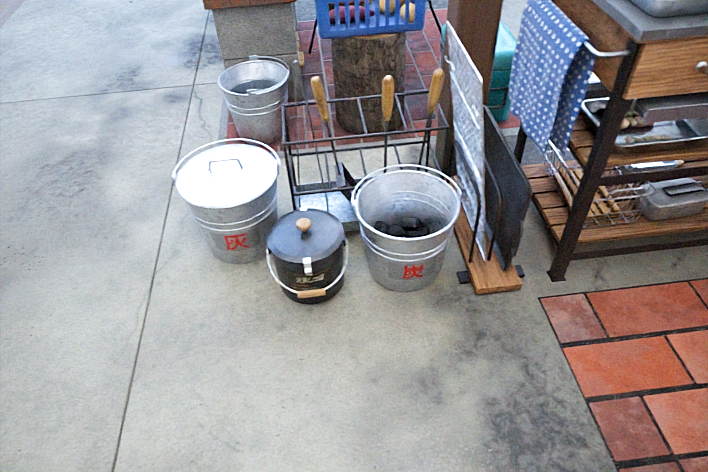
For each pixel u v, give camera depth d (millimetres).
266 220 1462
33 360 1341
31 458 1160
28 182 1871
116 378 1293
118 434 1192
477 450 1130
